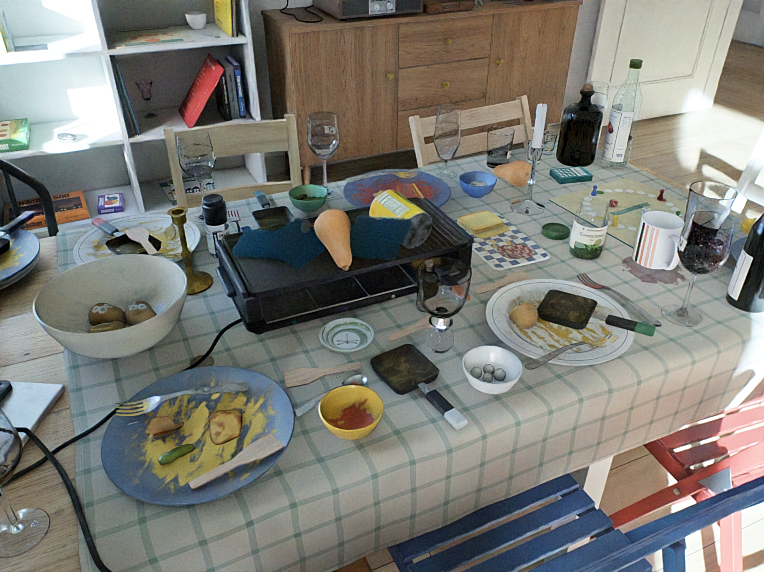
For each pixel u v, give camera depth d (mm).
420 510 985
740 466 1125
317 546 921
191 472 879
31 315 1196
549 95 3587
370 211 1241
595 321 1171
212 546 820
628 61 4029
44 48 2607
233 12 2753
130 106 2777
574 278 1307
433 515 1007
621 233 1458
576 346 1110
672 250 1317
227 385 998
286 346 1120
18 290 1265
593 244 1337
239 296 1110
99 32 2565
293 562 915
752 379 1236
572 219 1524
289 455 915
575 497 1226
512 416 978
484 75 3342
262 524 841
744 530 1687
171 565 808
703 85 4373
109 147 3140
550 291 1218
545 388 1029
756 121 4318
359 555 978
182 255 1241
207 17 3031
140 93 3075
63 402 1005
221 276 1176
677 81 4264
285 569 914
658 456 1364
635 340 1135
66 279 1130
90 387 1031
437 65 3198
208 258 1368
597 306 1195
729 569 1199
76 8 2797
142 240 1365
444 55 3186
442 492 990
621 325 1124
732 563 1189
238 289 1103
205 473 865
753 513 1731
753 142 3999
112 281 1180
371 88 3109
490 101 3440
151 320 1012
